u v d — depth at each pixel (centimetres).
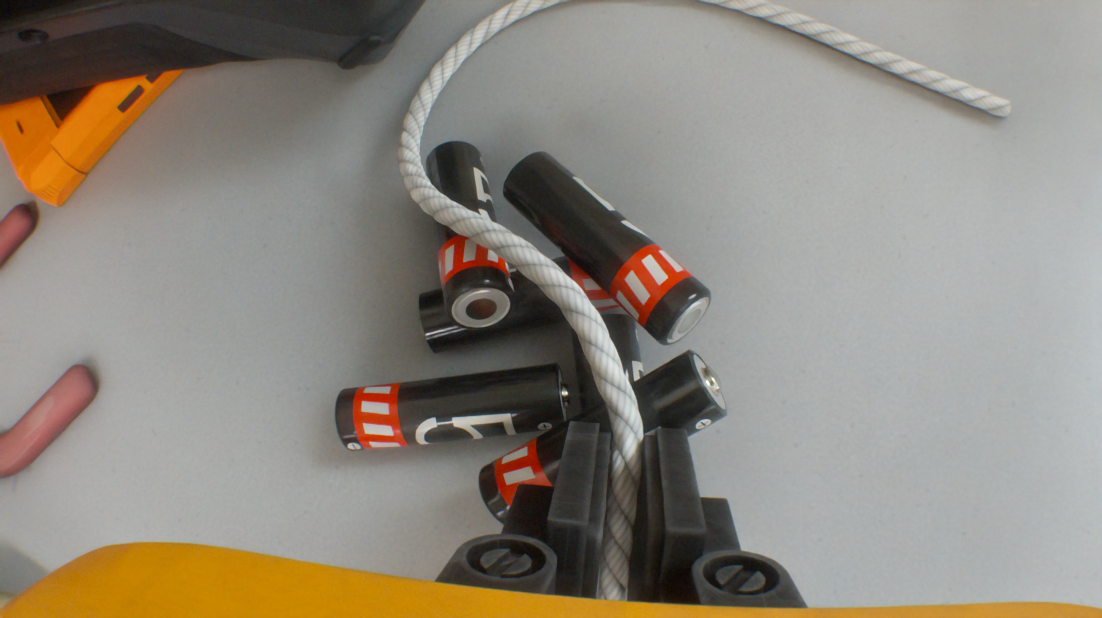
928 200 16.5
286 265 18.3
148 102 20.7
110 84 19.3
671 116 18.1
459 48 18.9
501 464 14.1
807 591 14.2
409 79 19.6
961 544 13.9
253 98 20.3
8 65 15.6
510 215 17.9
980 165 16.6
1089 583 12.9
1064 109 16.7
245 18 15.2
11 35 13.8
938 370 15.2
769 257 16.6
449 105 19.1
